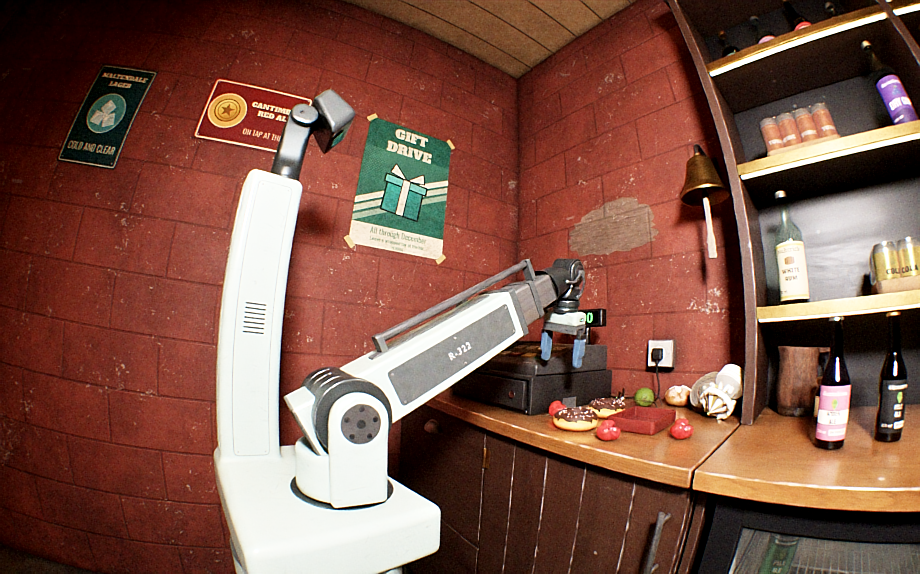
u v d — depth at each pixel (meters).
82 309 0.663
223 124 1.010
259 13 1.077
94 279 0.701
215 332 0.960
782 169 0.584
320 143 0.665
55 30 0.458
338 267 1.249
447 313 0.631
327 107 0.583
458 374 0.542
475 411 0.881
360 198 1.324
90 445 0.599
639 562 0.432
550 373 0.911
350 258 1.280
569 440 0.615
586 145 1.458
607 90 1.369
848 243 0.556
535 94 1.804
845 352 0.536
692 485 0.390
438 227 1.521
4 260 0.441
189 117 0.928
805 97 0.638
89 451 0.590
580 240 1.437
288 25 1.162
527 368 0.908
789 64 0.568
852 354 0.517
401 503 0.415
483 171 1.711
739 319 0.842
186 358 0.886
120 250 0.771
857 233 0.532
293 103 1.179
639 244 1.191
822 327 0.607
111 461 0.638
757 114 0.792
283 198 0.546
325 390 0.399
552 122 1.664
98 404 0.654
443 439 1.014
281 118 1.148
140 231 0.820
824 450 0.323
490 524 0.770
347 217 1.288
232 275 0.477
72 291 0.641
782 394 0.589
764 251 0.784
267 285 0.518
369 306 1.303
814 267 0.645
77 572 0.361
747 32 0.774
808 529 0.234
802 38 0.465
